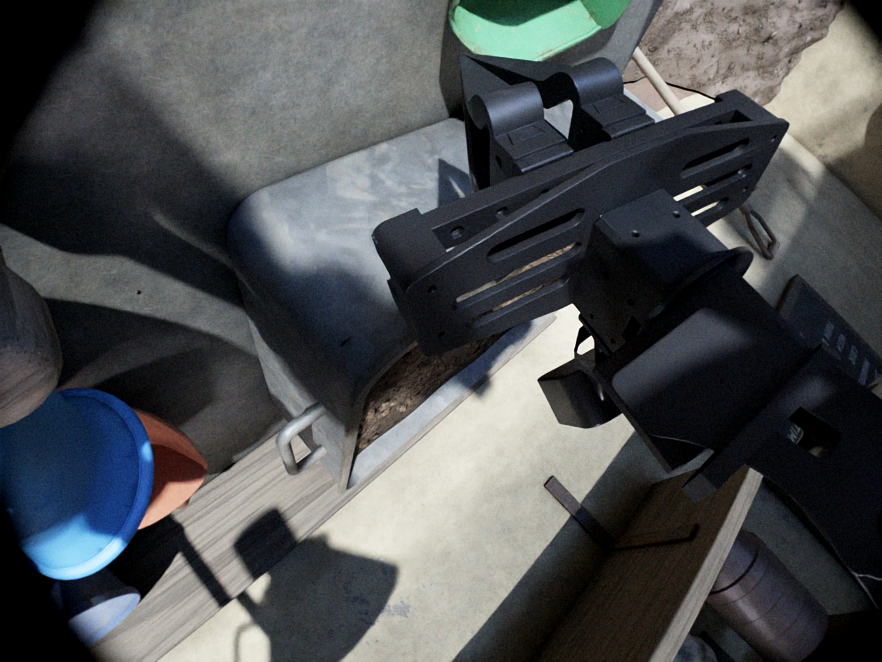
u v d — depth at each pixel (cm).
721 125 12.5
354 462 52.1
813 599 53.7
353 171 28.2
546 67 16.1
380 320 23.3
